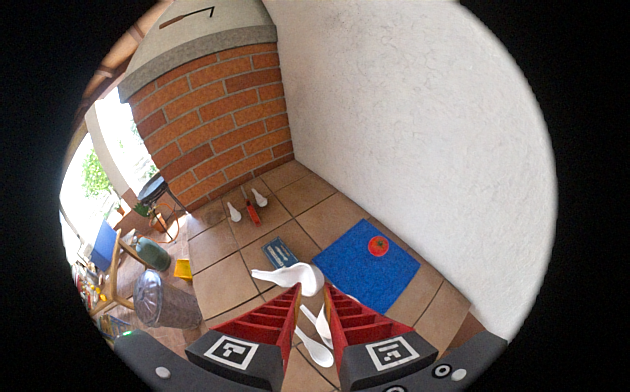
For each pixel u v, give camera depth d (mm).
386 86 236
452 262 266
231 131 530
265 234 488
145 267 1003
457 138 171
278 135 668
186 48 204
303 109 521
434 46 97
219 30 230
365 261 384
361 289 330
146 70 151
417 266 341
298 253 429
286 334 58
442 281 294
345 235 452
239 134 555
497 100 60
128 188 1126
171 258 1314
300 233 477
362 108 323
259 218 535
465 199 200
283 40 352
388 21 117
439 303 246
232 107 471
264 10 257
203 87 356
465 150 166
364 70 249
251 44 334
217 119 465
